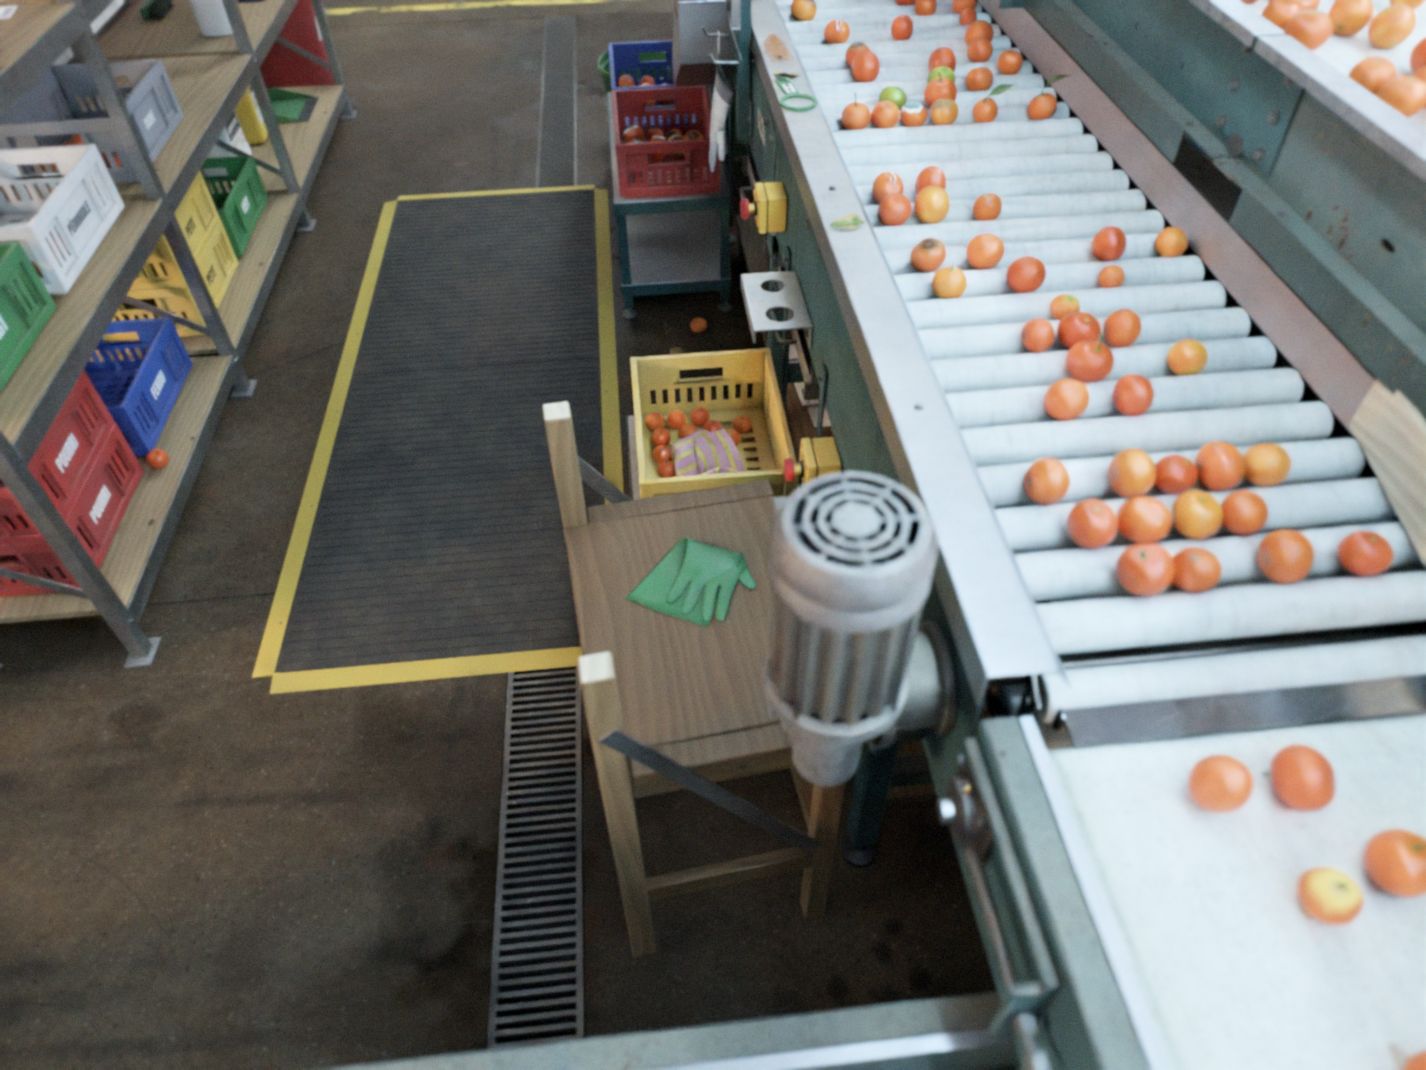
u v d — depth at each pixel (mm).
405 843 1918
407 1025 1684
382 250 3489
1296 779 906
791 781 2004
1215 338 1460
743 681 1426
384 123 4259
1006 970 879
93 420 2271
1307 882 854
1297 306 1374
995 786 944
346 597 2351
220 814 1965
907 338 1353
